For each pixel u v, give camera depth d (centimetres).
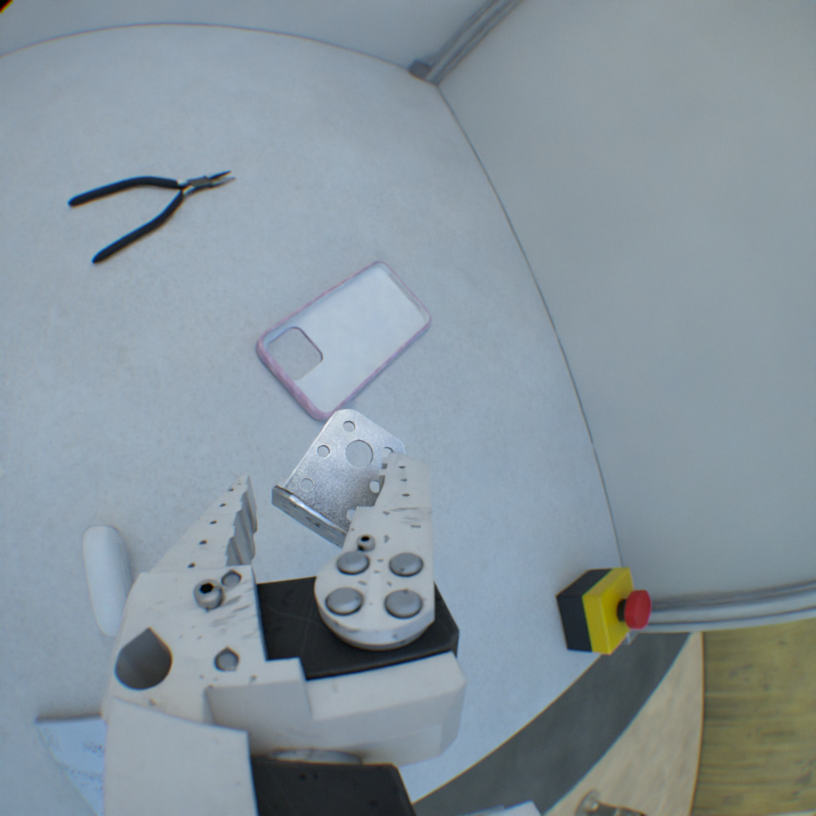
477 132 52.0
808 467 25.1
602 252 41.2
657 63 27.1
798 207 21.3
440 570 29.5
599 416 45.2
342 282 30.5
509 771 113.2
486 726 27.2
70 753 9.3
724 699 212.1
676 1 19.7
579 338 45.9
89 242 19.8
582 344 45.7
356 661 5.7
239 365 25.1
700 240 31.5
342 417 15.9
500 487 35.5
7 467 13.9
